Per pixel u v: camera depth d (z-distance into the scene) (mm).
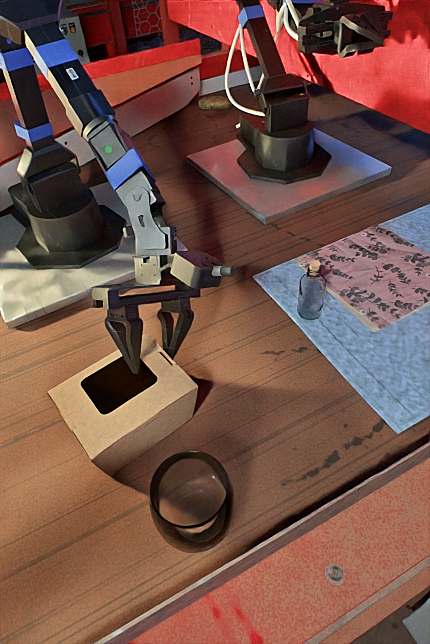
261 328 700
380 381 609
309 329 685
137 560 477
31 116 691
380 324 677
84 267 812
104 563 477
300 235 863
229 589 446
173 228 544
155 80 1223
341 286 743
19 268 825
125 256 827
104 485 538
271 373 637
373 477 471
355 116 1229
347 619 425
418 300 707
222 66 1396
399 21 759
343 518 486
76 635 434
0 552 493
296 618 425
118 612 445
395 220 868
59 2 533
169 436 578
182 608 434
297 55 1023
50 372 668
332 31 696
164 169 1094
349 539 471
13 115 1116
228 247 853
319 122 1219
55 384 652
